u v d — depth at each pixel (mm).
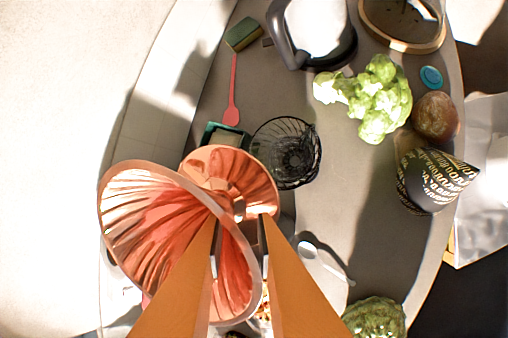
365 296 295
